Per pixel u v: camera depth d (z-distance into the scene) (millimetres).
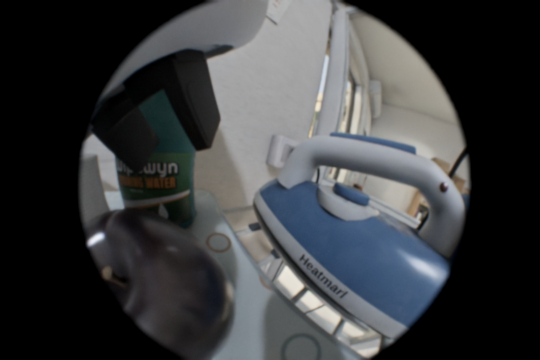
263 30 103
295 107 281
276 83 211
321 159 102
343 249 59
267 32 110
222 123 186
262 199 159
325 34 176
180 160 62
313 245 78
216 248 79
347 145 79
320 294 58
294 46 167
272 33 117
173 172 59
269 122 253
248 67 152
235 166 245
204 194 158
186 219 79
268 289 57
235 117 197
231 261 72
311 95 299
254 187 304
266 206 144
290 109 274
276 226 117
